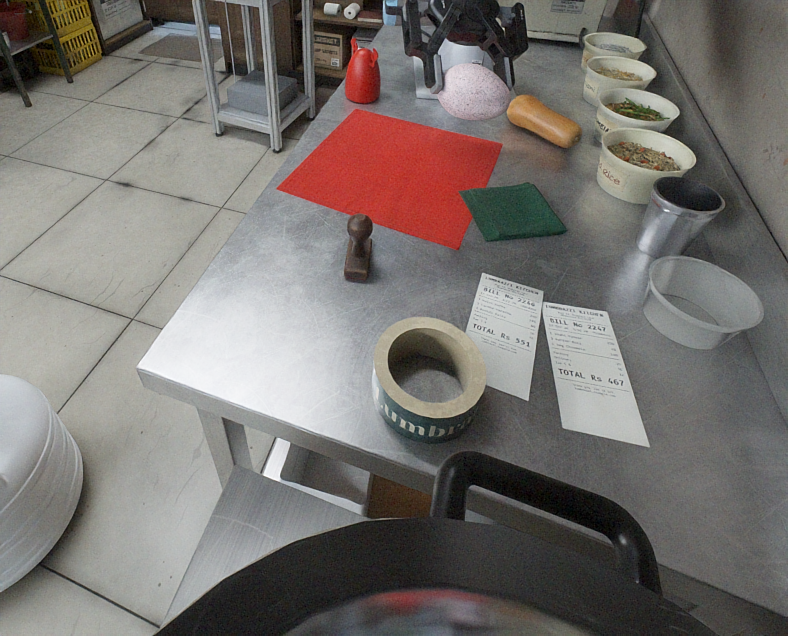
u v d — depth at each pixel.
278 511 0.382
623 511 0.227
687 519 0.395
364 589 0.175
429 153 0.817
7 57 2.592
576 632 0.158
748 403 0.471
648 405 0.468
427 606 0.161
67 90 2.945
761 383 0.487
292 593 0.175
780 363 0.474
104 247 1.858
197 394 0.491
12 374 1.437
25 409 1.006
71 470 1.107
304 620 0.163
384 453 0.434
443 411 0.416
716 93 0.731
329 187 0.745
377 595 0.166
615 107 0.830
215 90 2.354
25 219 1.994
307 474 0.934
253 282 0.596
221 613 0.171
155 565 1.069
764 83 0.618
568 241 0.647
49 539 1.048
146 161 2.323
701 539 0.385
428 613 0.159
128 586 1.042
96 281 1.722
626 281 0.591
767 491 0.412
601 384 0.483
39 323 1.580
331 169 0.783
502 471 0.239
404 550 0.184
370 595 0.168
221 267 0.617
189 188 2.149
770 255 0.517
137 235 1.910
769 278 0.511
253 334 0.536
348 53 2.934
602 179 0.730
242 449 0.675
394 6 0.912
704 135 0.709
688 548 0.381
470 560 0.182
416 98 0.978
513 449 0.436
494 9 0.536
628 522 0.222
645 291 0.578
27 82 3.042
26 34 2.783
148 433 1.293
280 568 0.180
